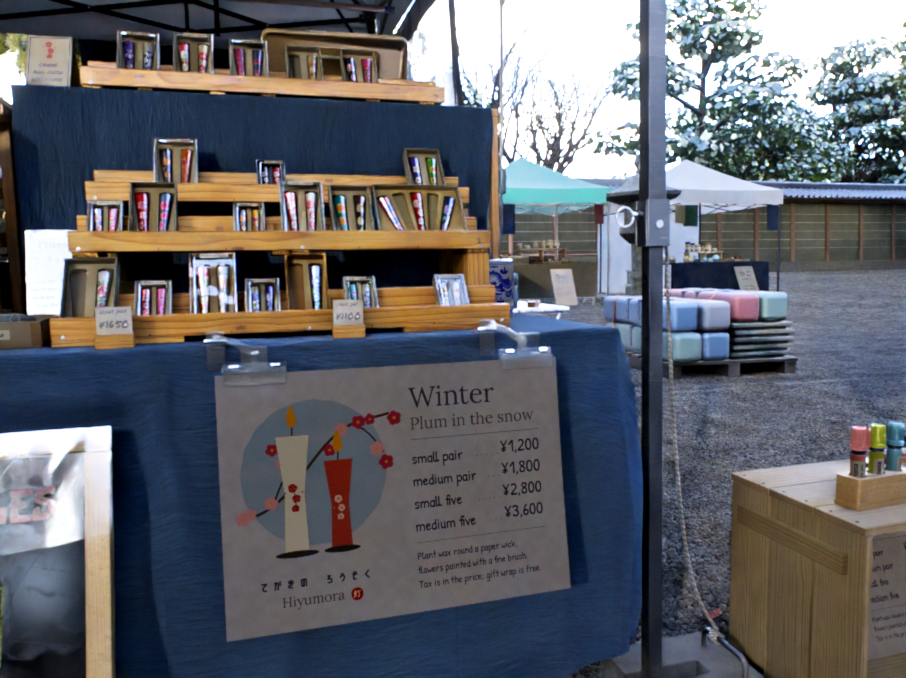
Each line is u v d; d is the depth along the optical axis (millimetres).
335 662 918
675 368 4775
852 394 4146
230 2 3169
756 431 3277
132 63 1193
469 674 966
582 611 1011
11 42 17202
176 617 839
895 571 1355
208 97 1189
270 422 799
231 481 785
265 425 797
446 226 1135
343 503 818
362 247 1067
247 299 963
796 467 1325
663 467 2715
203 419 850
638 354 5283
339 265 1273
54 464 786
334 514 814
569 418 967
